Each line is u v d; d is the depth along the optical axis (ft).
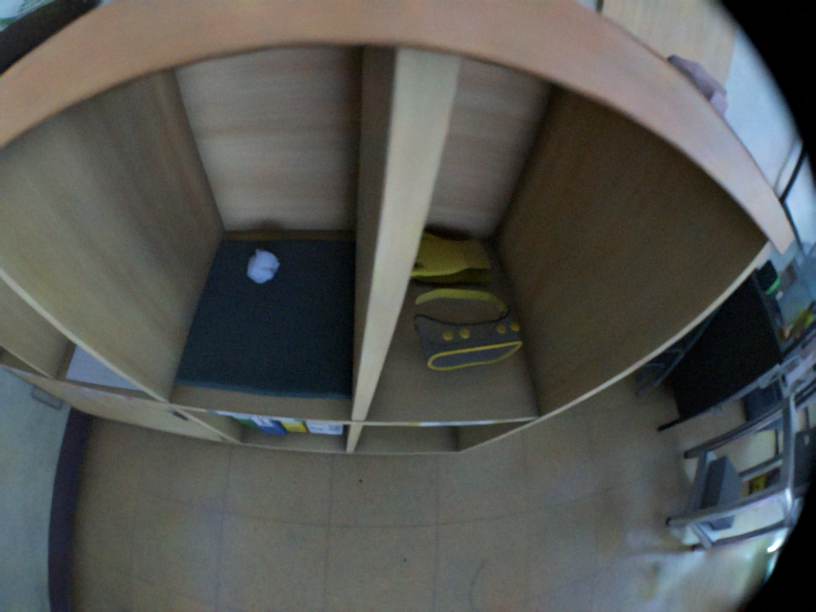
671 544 1.509
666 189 0.502
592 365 0.936
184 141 1.286
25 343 1.161
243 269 1.789
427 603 1.891
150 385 1.202
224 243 1.916
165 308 1.326
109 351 0.934
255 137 1.397
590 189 0.896
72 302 0.741
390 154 0.288
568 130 0.946
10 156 0.396
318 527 2.341
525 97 1.039
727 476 1.155
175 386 1.408
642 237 0.654
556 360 1.192
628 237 0.724
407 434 2.452
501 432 1.657
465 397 1.360
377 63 0.360
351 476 2.590
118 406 1.723
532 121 1.141
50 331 1.369
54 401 2.295
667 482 2.031
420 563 2.119
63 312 0.703
